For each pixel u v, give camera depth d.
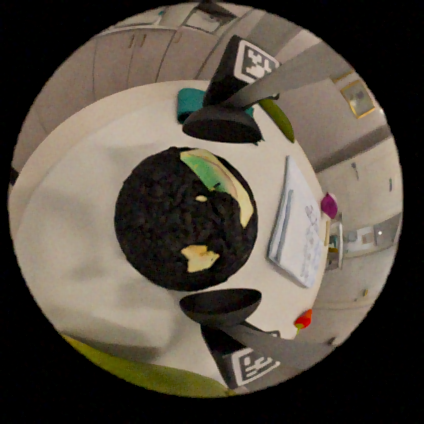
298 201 0.138
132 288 0.056
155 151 0.087
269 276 0.106
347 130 0.425
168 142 0.094
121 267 0.057
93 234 0.054
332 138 0.616
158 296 0.061
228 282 0.085
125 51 0.232
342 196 0.676
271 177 0.148
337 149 0.630
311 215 0.183
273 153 0.173
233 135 0.069
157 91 0.105
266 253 0.111
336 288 0.762
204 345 0.056
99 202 0.060
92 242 0.052
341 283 0.735
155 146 0.088
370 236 1.260
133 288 0.056
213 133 0.070
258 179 0.132
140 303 0.054
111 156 0.070
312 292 0.161
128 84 0.588
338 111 0.394
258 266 0.102
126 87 0.604
